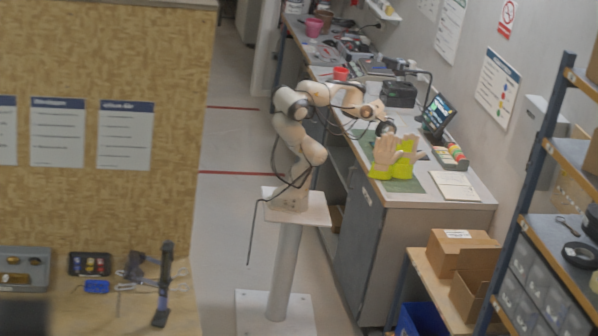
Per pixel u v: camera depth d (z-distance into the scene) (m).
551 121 2.937
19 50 2.772
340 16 6.991
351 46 5.805
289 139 3.827
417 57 5.315
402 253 4.203
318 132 5.274
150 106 2.986
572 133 3.495
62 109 2.916
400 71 4.748
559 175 3.589
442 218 4.144
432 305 4.277
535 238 2.992
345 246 4.630
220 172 5.867
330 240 5.102
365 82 5.333
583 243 2.944
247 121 6.716
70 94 2.896
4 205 3.059
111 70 2.885
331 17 6.125
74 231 3.182
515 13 4.045
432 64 5.073
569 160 2.807
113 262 3.223
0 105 2.855
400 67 4.744
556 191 3.608
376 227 4.148
